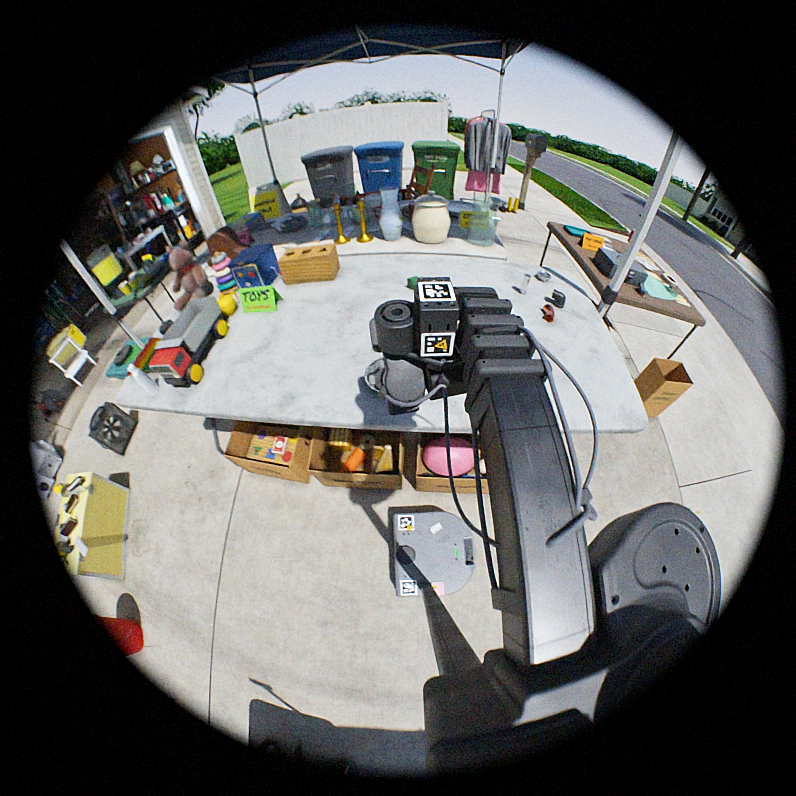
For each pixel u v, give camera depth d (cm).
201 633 76.2
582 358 66.8
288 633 83.2
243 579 95.5
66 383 177.7
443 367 26.0
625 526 12.4
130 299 115.4
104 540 79.8
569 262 242.7
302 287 87.9
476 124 190.0
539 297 82.0
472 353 19.9
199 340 64.8
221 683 62.8
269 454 124.7
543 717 5.5
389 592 96.1
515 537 12.5
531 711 5.8
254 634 80.8
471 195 374.9
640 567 10.5
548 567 11.2
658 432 129.4
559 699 5.9
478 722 6.2
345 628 86.5
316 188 280.7
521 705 6.1
